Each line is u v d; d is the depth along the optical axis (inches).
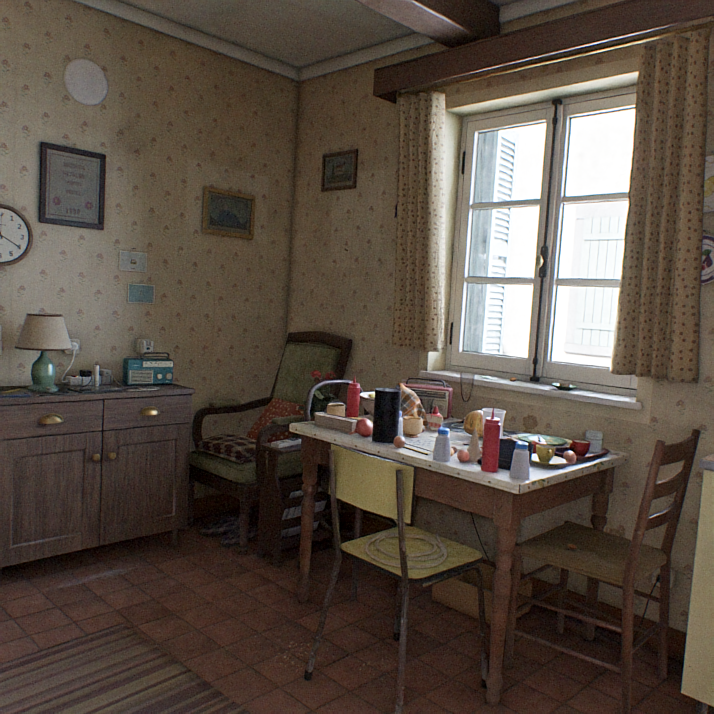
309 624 104.47
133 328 136.09
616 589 107.07
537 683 91.67
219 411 149.39
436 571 82.20
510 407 120.24
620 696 89.72
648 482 82.31
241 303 153.98
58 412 112.76
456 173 133.79
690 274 95.63
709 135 96.47
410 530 96.61
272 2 123.60
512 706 85.99
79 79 123.42
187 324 144.69
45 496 112.66
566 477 88.36
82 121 124.97
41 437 111.21
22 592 109.45
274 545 126.71
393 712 83.21
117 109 129.37
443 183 126.70
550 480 85.52
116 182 130.65
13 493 109.25
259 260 156.34
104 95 127.00
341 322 150.50
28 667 87.77
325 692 86.59
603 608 108.29
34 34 117.73
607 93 112.58
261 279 157.27
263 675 89.80
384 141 140.59
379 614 109.22
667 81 96.50
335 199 151.27
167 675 87.82
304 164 158.53
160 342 140.62
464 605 111.32
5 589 110.15
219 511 154.96
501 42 112.72
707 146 96.67
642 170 99.39
